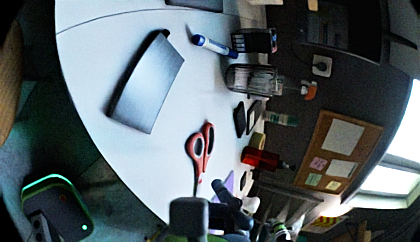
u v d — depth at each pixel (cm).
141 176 15.6
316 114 63.2
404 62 13.8
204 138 25.9
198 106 23.5
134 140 14.2
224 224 12.5
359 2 16.2
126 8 9.1
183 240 8.3
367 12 16.2
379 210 52.5
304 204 102.8
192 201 5.7
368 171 54.4
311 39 34.4
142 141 15.2
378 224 54.7
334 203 83.0
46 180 29.6
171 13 13.9
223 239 8.8
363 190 73.0
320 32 31.4
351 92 46.7
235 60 32.0
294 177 93.0
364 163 53.7
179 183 22.9
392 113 33.2
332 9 24.4
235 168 49.7
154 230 136.1
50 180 31.5
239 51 29.3
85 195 65.3
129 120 12.2
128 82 11.2
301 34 35.4
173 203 5.5
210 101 26.4
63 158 51.7
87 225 46.0
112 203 87.4
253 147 57.0
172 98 18.1
